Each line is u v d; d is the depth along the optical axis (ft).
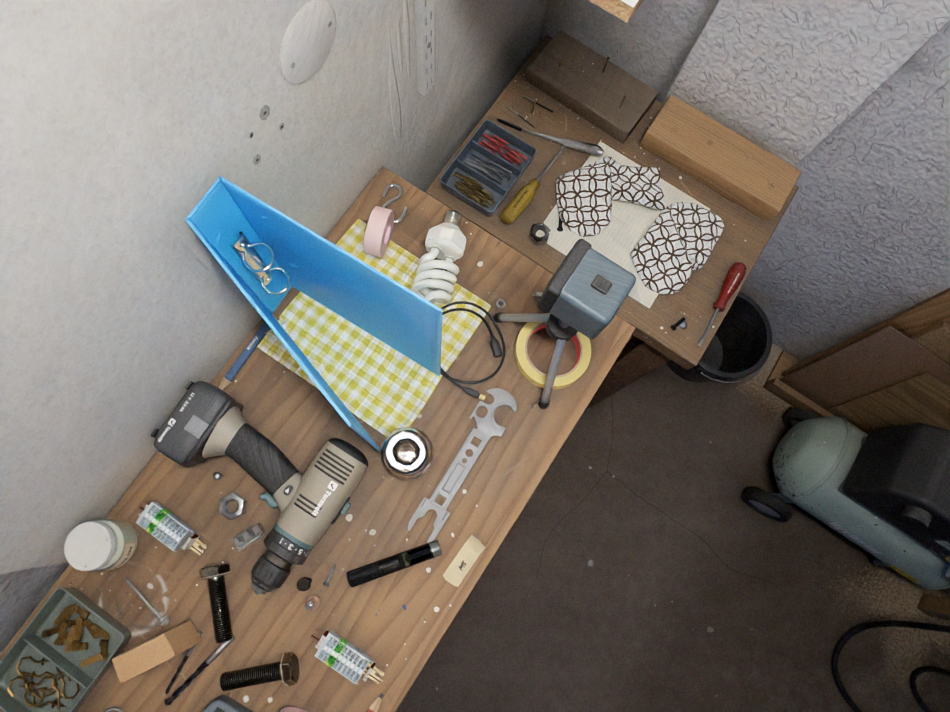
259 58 1.851
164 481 2.739
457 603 2.686
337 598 2.664
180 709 2.530
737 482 5.665
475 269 3.048
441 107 3.433
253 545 2.696
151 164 1.712
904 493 4.022
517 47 3.994
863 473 4.440
